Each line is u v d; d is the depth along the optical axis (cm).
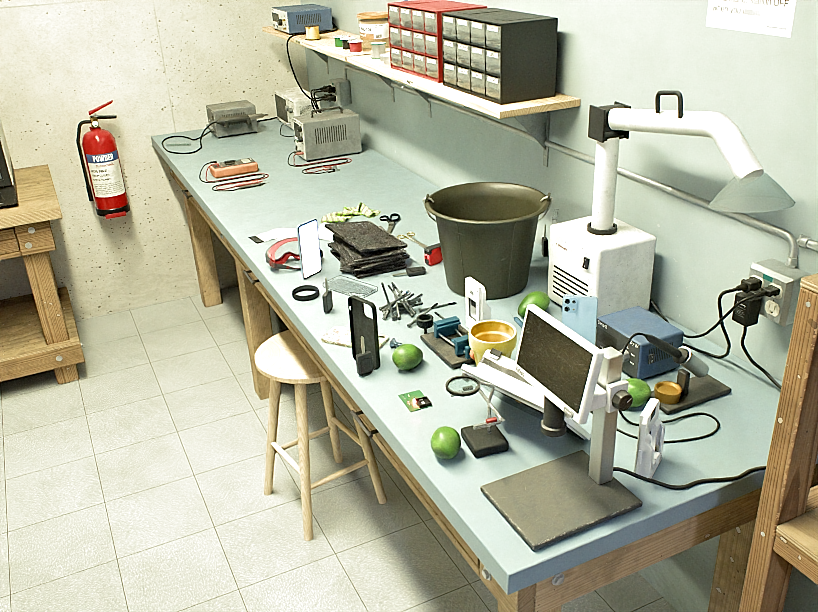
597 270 186.1
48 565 249.7
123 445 305.3
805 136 152.7
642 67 188.1
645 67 187.2
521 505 135.7
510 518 133.0
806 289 108.0
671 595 225.6
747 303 162.0
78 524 266.2
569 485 139.9
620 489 138.5
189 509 270.9
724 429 155.6
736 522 156.5
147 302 415.2
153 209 398.3
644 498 138.6
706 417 159.5
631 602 228.0
